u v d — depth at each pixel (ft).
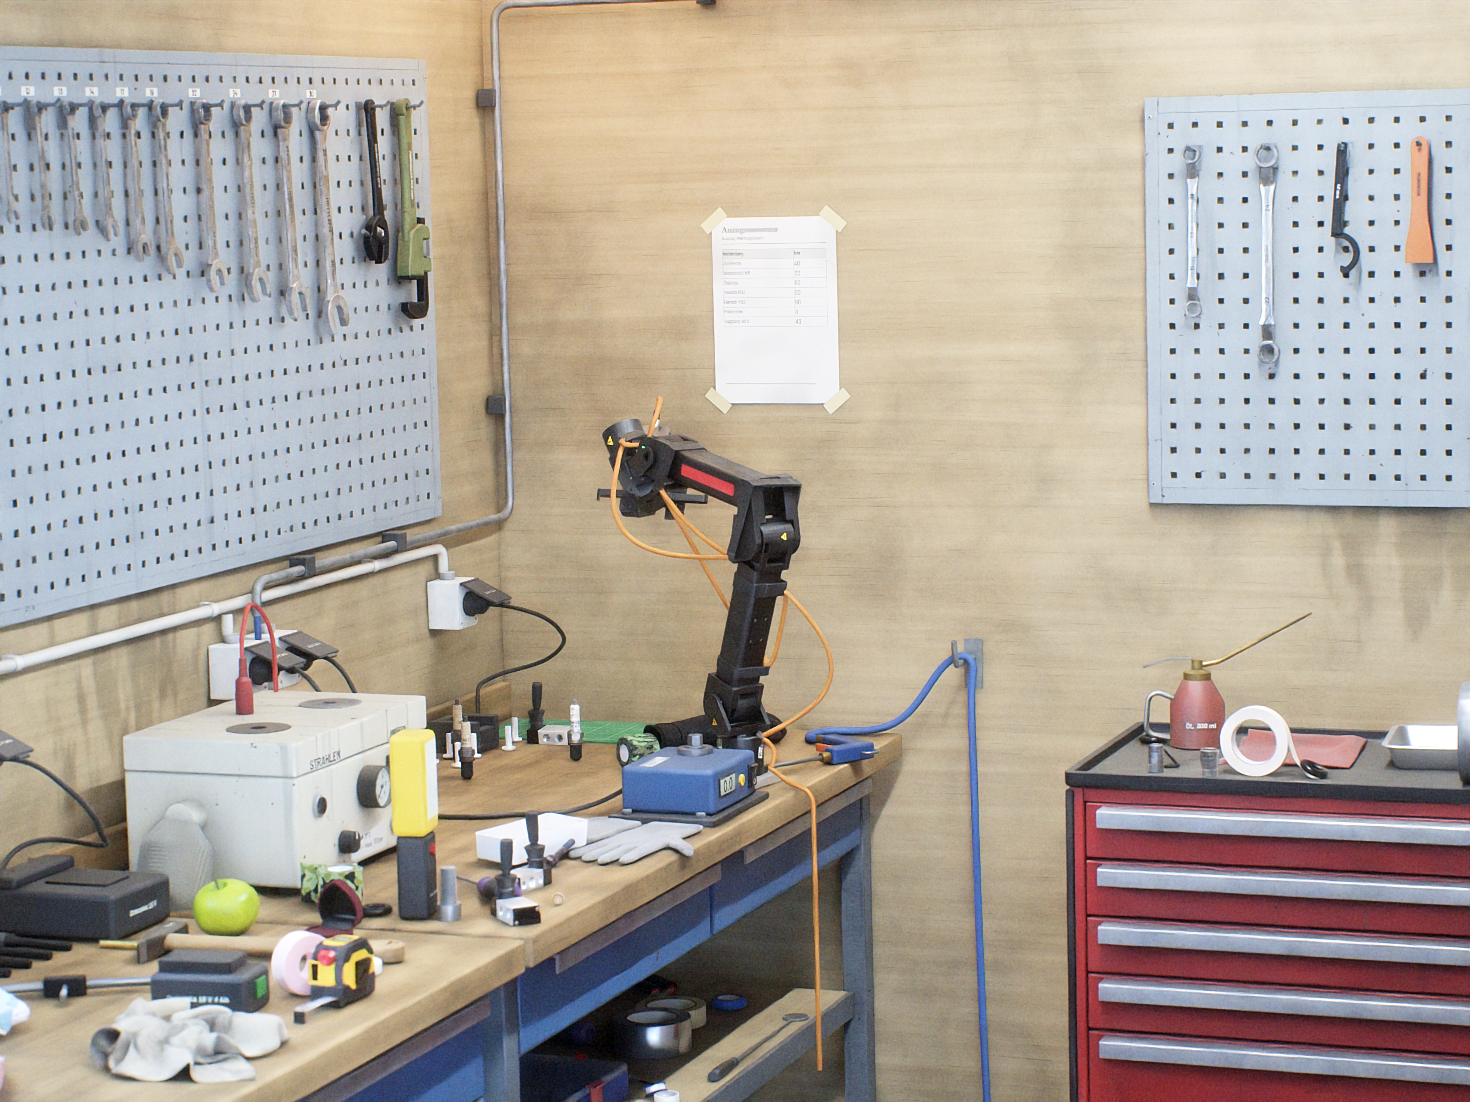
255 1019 11.784
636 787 15.684
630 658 18.470
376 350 17.117
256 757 14.209
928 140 17.530
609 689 18.536
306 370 16.428
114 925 13.469
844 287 17.786
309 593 16.617
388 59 17.183
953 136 17.480
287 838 14.203
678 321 18.138
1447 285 16.628
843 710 18.068
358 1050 12.062
